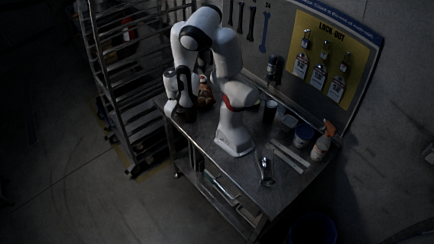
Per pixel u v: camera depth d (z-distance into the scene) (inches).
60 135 96.12
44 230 65.37
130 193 80.34
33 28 168.11
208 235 71.73
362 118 40.75
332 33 36.98
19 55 155.74
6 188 74.25
